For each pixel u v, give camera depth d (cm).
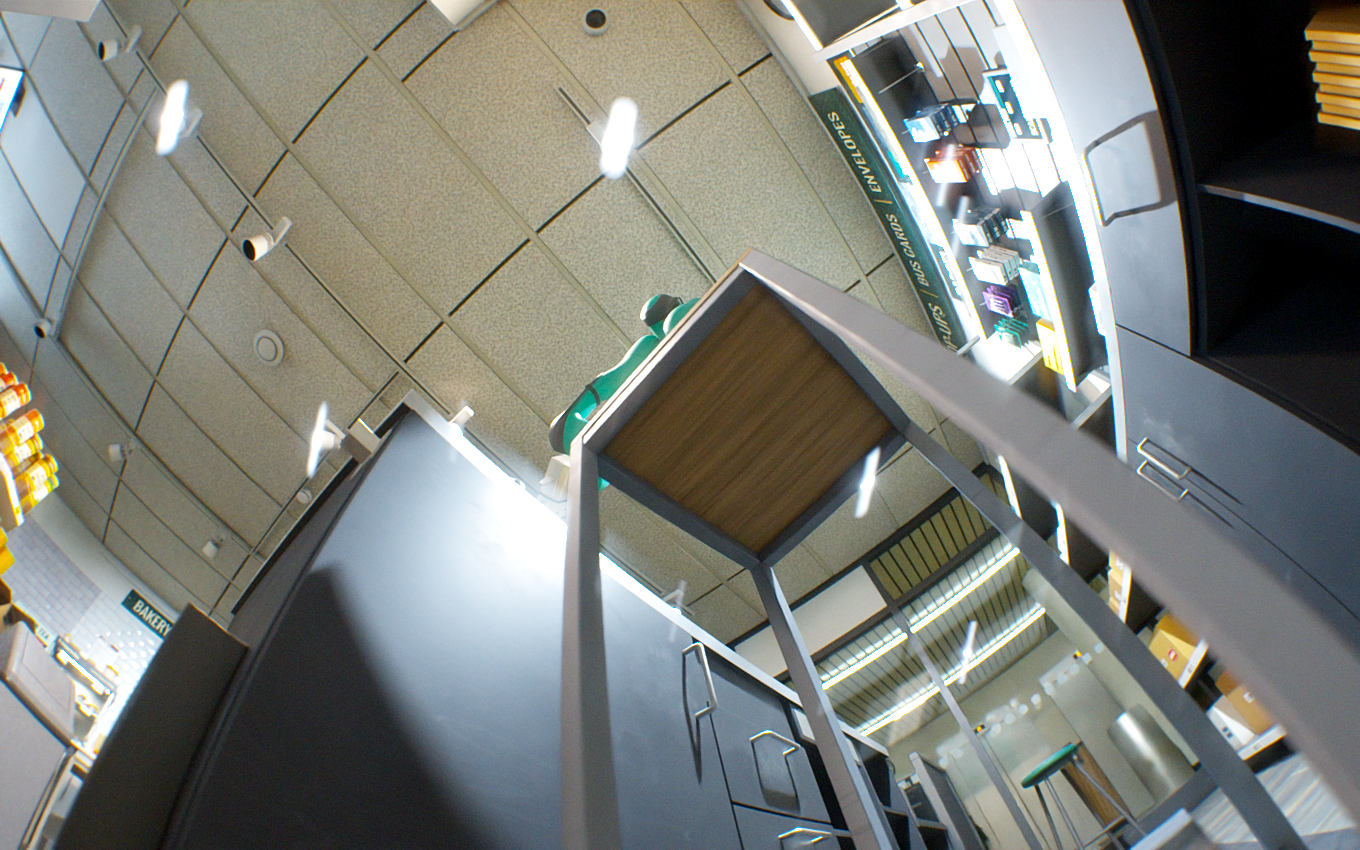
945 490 326.6
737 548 79.6
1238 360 46.6
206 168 164.4
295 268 198.1
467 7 155.5
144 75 129.7
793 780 74.4
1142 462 82.3
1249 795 14.0
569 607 42.2
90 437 201.5
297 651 26.7
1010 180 121.3
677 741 58.2
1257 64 30.9
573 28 177.0
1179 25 29.2
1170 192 42.4
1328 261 36.0
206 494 238.3
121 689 188.9
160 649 21.4
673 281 234.6
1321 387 32.3
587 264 224.8
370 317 216.5
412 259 209.4
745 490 77.9
